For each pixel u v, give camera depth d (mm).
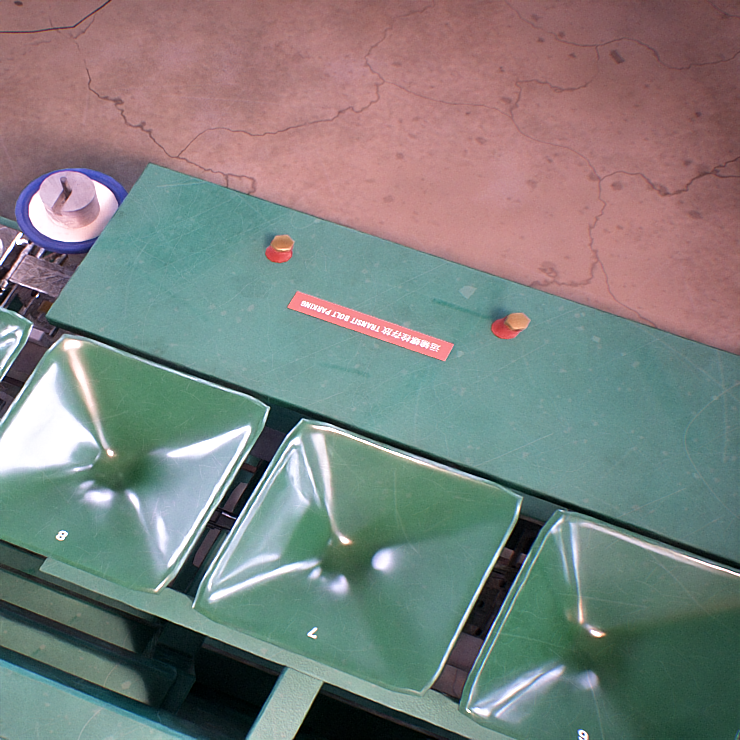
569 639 518
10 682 488
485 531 496
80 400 538
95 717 482
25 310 729
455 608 483
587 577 506
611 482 510
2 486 517
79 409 539
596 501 507
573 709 483
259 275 549
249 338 538
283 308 543
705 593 492
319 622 495
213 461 514
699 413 520
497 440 518
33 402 522
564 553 498
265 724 486
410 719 1121
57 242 615
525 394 525
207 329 541
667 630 502
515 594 481
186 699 765
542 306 540
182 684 690
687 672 486
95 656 655
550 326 536
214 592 487
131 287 549
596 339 533
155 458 542
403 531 523
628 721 483
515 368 530
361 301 543
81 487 538
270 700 490
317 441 512
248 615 488
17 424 518
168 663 705
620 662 507
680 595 497
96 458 552
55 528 509
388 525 526
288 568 516
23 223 616
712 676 479
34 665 512
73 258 738
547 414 521
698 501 506
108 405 541
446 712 477
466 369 530
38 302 768
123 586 489
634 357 530
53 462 534
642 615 507
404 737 859
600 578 505
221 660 882
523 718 472
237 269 551
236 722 747
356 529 535
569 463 513
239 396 515
